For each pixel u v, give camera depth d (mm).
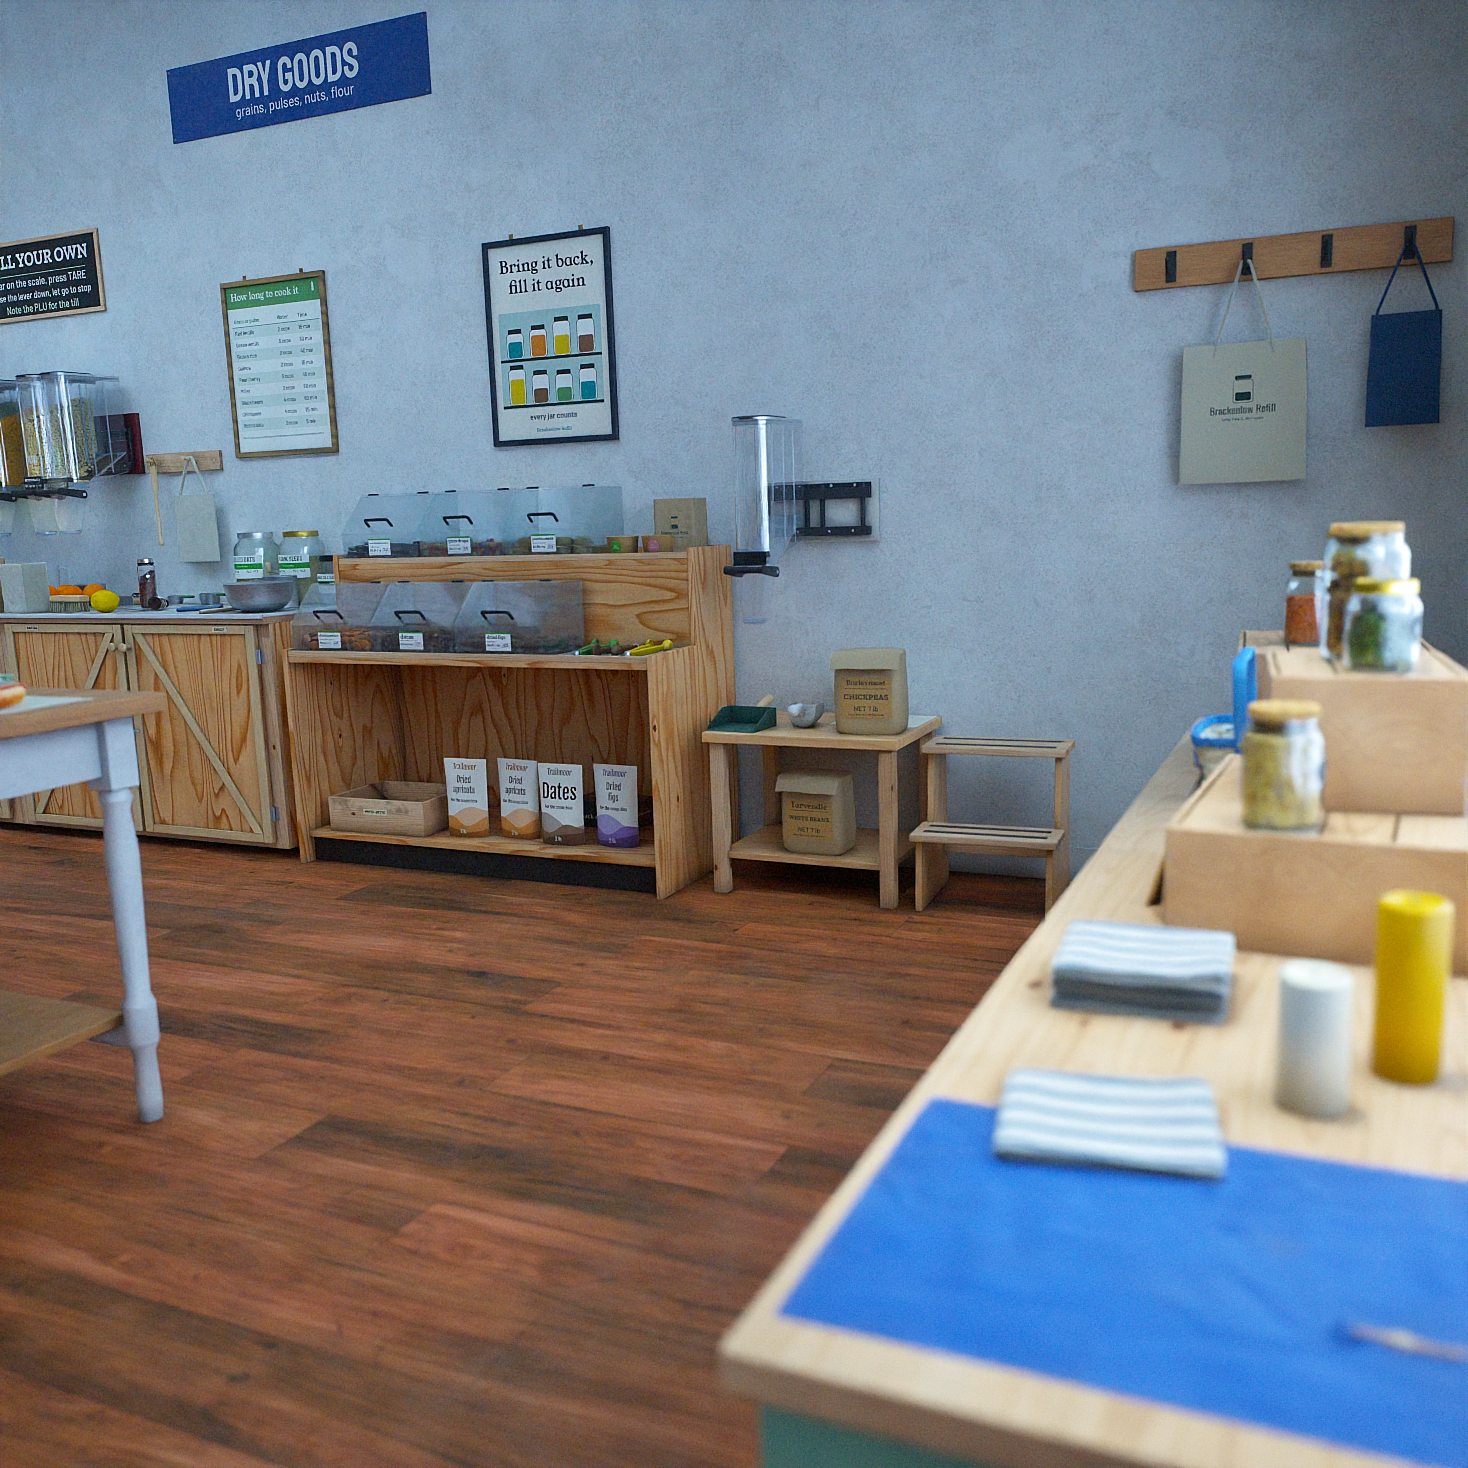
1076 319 3589
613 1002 3011
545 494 4164
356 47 4368
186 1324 1847
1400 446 3322
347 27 4375
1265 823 1431
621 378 4179
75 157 4954
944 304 3727
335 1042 2833
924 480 3835
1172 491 3561
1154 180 3451
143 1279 1962
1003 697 3846
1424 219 3203
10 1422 1656
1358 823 1459
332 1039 2850
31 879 4253
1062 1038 1236
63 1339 1823
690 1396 1662
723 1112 2442
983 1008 1315
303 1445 1597
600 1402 1656
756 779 4221
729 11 3839
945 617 3878
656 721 3715
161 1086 2639
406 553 4315
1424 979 1094
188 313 4857
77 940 3602
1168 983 1262
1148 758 3706
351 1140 2381
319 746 4374
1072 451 3651
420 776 4741
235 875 4218
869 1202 955
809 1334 806
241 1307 1883
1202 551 3556
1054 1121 1048
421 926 3623
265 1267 1983
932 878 3705
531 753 4527
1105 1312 817
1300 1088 1061
